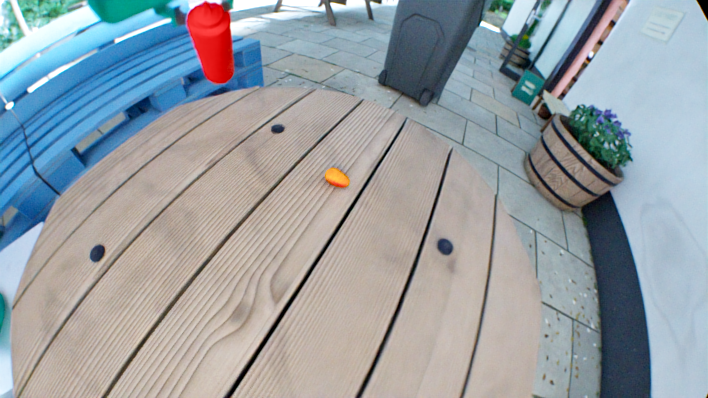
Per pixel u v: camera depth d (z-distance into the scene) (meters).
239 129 0.400
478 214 0.363
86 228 0.240
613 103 1.194
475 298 0.276
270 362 0.205
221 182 0.325
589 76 1.582
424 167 0.409
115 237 0.244
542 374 0.663
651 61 0.762
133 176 0.306
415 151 0.432
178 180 0.315
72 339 0.159
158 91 0.720
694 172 0.458
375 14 3.969
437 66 1.382
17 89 0.420
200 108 0.427
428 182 0.387
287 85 1.577
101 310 0.190
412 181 0.382
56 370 0.130
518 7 5.915
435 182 0.390
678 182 0.559
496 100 2.147
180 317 0.212
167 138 0.364
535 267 0.967
